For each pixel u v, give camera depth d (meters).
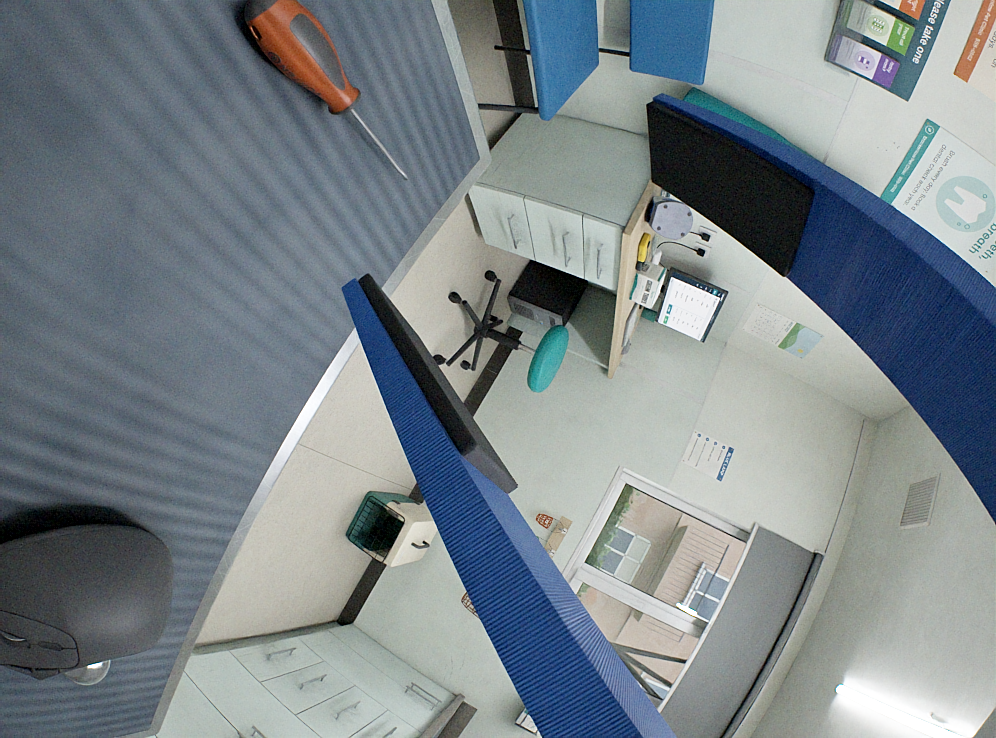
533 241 1.759
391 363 0.050
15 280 0.093
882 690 1.017
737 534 2.237
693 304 2.166
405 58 0.210
